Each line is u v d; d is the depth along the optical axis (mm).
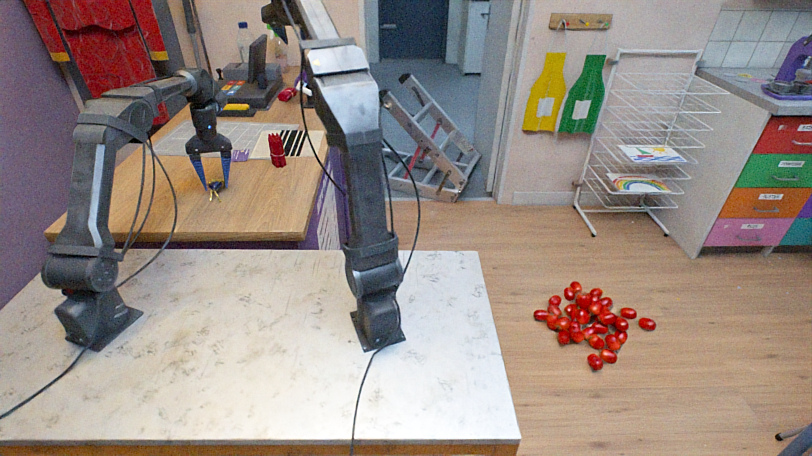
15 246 1984
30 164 2068
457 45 5630
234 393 651
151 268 882
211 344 726
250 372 682
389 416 625
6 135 1940
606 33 2174
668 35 2263
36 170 2103
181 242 1092
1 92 1916
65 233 677
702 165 2320
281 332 750
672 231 2570
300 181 1263
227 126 1587
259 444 601
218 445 605
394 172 3017
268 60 2274
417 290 842
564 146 2619
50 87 2191
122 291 826
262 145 1452
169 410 627
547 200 2827
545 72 2319
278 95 1806
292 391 656
